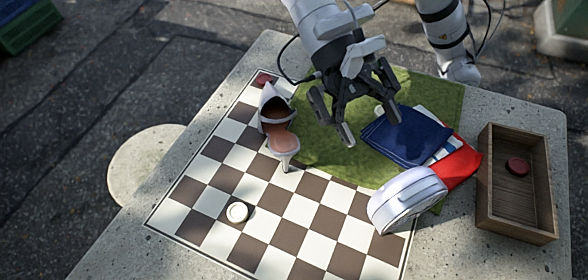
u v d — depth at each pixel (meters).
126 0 2.213
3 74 1.810
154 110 1.643
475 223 0.525
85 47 1.934
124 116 1.623
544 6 1.924
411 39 1.936
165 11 2.133
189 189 0.571
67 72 1.812
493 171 0.578
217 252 0.507
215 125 0.652
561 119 0.649
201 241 0.517
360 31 0.400
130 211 0.549
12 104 1.679
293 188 0.569
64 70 1.822
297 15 0.474
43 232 1.286
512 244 0.509
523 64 1.799
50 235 1.278
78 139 1.544
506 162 0.585
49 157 1.489
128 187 0.907
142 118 1.614
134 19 2.087
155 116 1.620
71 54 1.899
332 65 0.457
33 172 1.444
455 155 0.589
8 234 1.283
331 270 0.490
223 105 0.683
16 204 1.355
